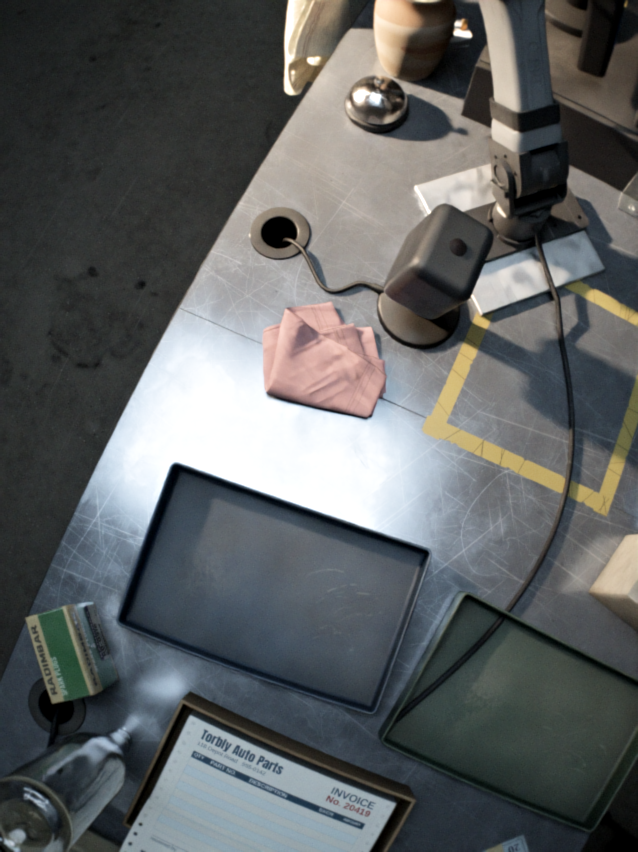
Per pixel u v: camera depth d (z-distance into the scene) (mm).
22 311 1854
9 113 1993
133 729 705
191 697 690
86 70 2021
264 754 667
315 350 767
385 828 675
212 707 689
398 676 717
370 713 678
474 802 688
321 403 760
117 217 1906
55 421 1793
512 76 597
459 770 691
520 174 665
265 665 716
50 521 1743
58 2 2097
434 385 778
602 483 756
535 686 709
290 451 764
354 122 836
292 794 658
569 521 748
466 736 700
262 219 814
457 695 709
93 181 1932
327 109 849
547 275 774
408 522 749
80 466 1770
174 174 1932
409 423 769
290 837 648
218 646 720
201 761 665
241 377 780
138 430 769
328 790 659
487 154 836
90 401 1803
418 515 750
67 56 2037
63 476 1765
